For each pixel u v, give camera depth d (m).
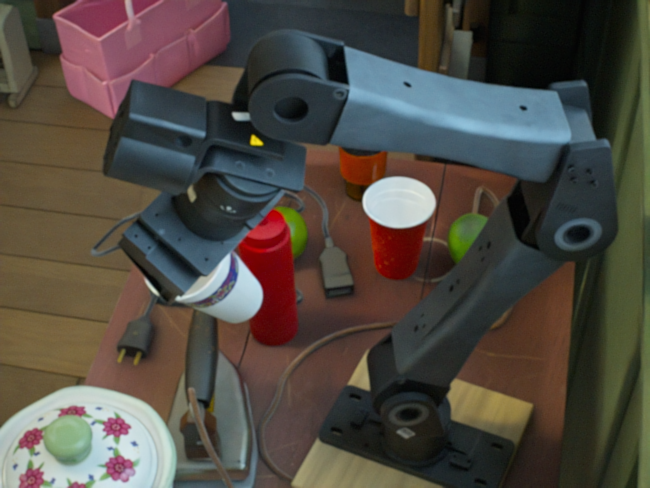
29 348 2.202
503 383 1.201
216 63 2.836
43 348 2.202
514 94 0.812
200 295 0.972
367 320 1.266
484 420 1.146
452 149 0.787
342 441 1.120
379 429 1.116
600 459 1.179
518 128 0.785
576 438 1.482
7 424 0.954
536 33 2.582
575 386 1.612
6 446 0.947
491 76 2.695
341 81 0.802
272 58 0.750
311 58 0.755
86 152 2.609
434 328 0.964
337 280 1.285
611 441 1.111
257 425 1.169
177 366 1.224
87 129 2.667
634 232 1.159
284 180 0.808
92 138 2.643
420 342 0.975
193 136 0.769
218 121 0.785
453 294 0.945
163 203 0.875
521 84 2.696
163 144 0.773
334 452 1.123
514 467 1.126
